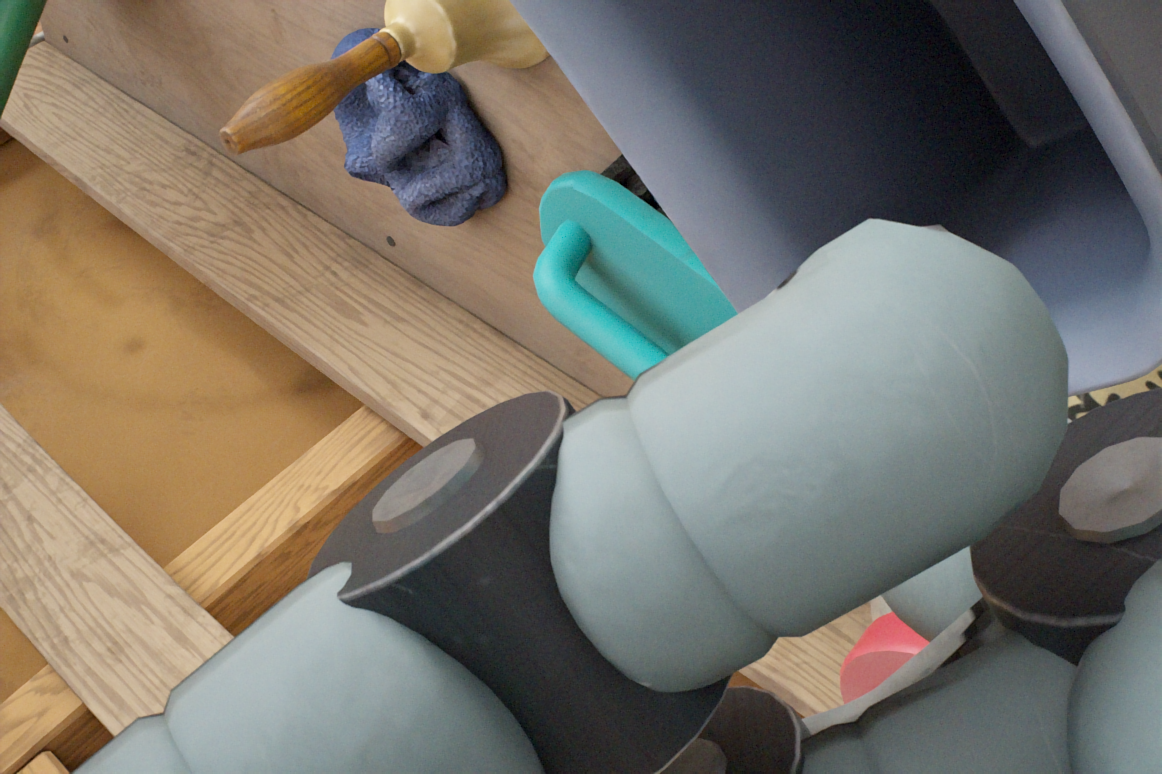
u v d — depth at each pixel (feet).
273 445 2.468
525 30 1.573
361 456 2.104
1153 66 0.841
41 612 1.757
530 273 2.035
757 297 1.009
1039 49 1.107
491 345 2.196
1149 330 0.747
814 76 1.044
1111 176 0.962
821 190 1.031
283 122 1.372
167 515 2.327
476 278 2.168
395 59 1.492
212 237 2.379
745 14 1.017
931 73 1.132
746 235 0.999
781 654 1.770
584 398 2.115
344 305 2.253
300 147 2.316
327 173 2.307
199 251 2.347
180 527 2.309
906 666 0.167
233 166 2.548
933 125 1.117
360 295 2.274
